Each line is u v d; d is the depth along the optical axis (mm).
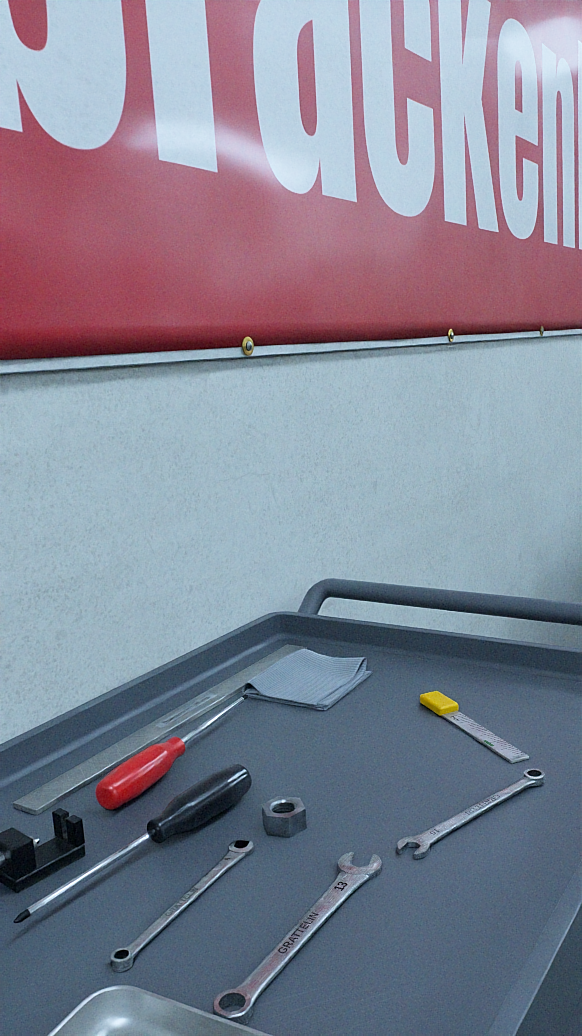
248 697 921
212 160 974
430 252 1452
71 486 842
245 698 877
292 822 650
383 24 1283
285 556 1158
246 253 1035
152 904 581
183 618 991
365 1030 462
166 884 602
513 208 1764
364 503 1332
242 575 1080
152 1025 461
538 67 1848
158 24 893
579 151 2121
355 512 1310
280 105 1077
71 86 802
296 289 1125
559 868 591
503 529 1844
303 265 1135
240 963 519
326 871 605
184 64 928
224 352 1011
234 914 565
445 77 1469
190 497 990
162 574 957
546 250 1948
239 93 1008
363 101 1245
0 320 748
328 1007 480
